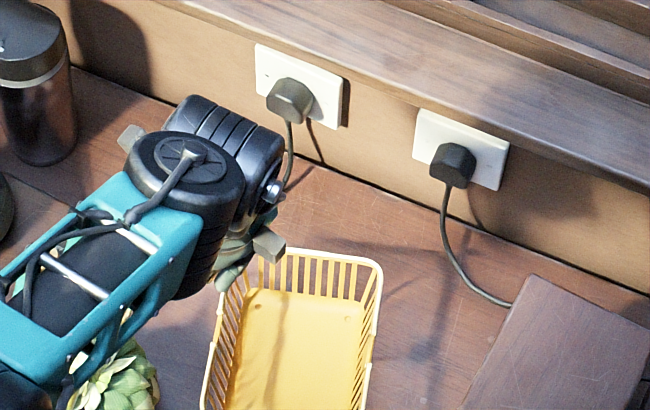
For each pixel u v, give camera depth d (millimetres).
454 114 1501
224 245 1283
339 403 1615
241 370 1622
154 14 1641
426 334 1662
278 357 1633
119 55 1737
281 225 1705
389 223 1717
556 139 1487
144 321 1066
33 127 1639
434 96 1498
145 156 1089
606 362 1447
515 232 1720
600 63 1490
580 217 1644
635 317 1691
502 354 1442
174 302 1654
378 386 1631
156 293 1061
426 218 1724
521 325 1457
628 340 1459
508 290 1693
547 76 1519
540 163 1590
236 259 1307
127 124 1746
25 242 1633
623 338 1460
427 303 1678
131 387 1510
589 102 1509
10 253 1626
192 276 1106
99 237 1049
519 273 1703
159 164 1086
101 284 1025
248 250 1302
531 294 1472
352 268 1615
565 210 1644
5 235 1635
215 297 1661
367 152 1702
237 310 1656
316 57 1512
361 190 1733
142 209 1054
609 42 1511
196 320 1647
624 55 1505
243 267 1369
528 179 1623
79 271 1022
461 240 1715
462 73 1512
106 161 1723
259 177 1156
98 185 1709
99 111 1751
